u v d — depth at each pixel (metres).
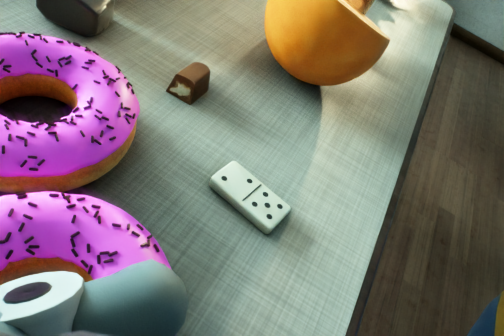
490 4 2.367
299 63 0.319
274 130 0.313
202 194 0.255
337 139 0.330
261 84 0.343
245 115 0.313
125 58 0.309
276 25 0.315
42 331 0.093
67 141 0.205
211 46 0.353
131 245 0.182
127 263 0.176
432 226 1.421
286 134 0.314
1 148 0.192
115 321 0.102
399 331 1.122
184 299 0.115
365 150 0.333
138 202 0.237
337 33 0.296
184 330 0.201
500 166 1.794
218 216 0.249
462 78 2.207
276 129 0.314
